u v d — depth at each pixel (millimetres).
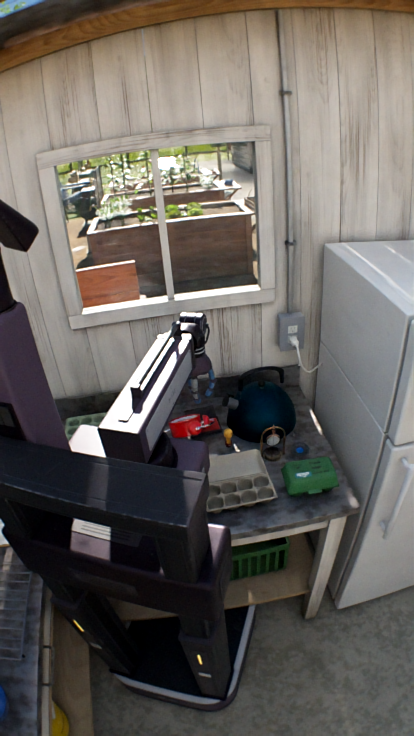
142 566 727
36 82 970
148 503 621
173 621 1494
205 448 1000
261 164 1202
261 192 1252
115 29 907
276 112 1127
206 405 1623
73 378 1540
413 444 1090
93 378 1552
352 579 1490
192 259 4824
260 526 1151
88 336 1458
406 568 1545
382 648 1483
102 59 968
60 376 1527
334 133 1179
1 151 1067
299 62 1039
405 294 1011
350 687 1356
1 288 664
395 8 910
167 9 891
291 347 1547
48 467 693
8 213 600
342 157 1226
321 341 1563
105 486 654
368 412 1221
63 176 16085
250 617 1490
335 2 905
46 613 1047
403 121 1164
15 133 1045
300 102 1115
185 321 1232
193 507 610
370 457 1235
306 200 1299
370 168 1253
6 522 764
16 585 1004
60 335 1438
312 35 987
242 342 1560
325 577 1446
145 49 970
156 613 1502
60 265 1288
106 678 1476
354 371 1289
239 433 1452
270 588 1565
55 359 1486
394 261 1209
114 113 1070
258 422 1408
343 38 993
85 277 1846
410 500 1239
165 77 1029
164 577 708
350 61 1040
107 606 1108
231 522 1172
